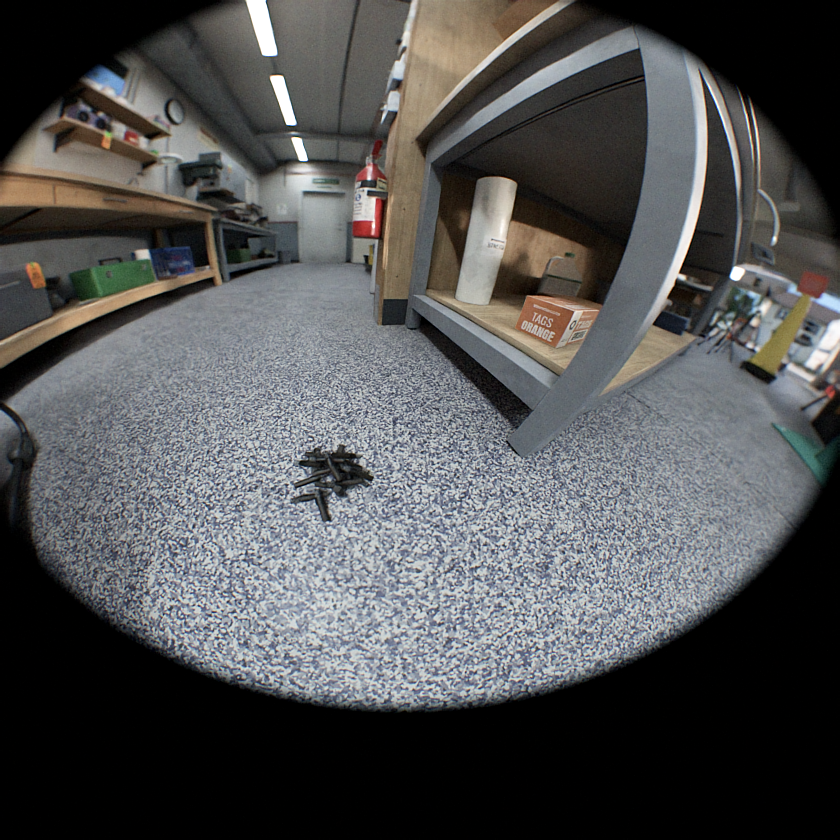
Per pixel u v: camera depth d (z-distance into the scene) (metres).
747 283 2.283
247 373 0.472
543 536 0.168
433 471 0.284
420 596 0.106
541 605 0.076
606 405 0.439
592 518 0.178
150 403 0.303
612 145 0.196
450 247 0.746
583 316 0.334
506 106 0.184
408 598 0.104
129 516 0.100
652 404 0.429
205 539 0.123
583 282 1.083
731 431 0.250
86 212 0.321
